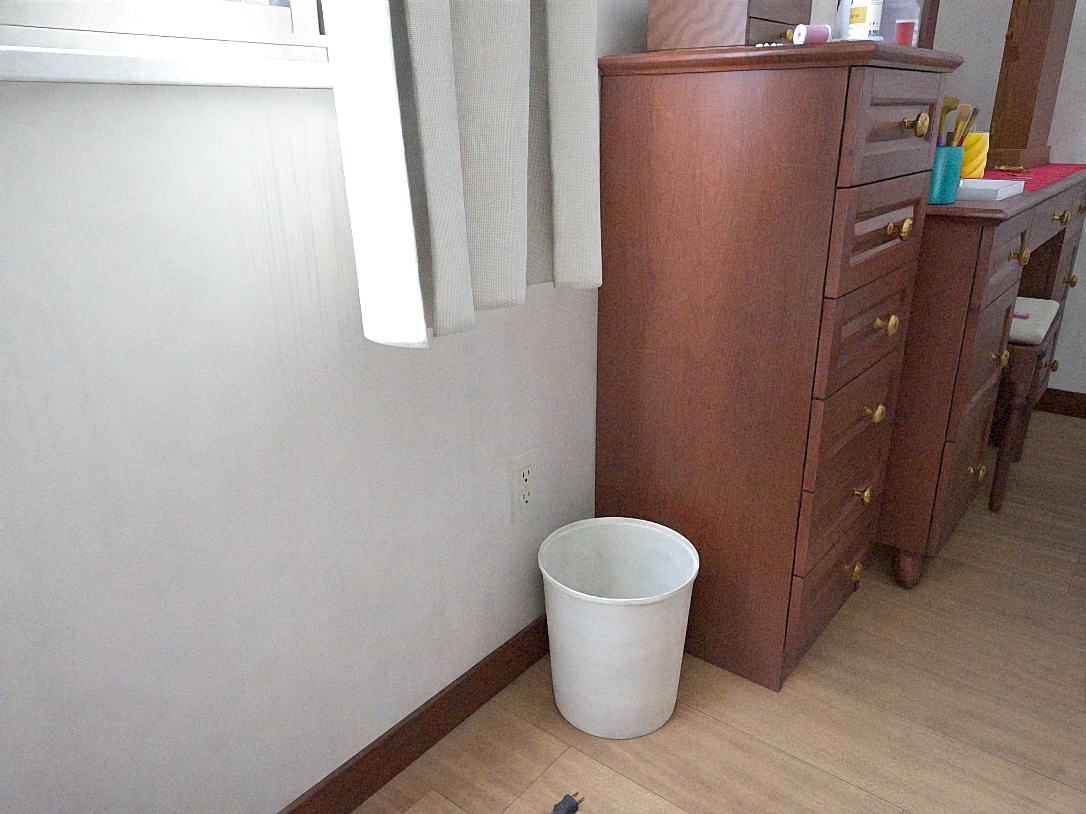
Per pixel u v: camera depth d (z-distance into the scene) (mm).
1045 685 1383
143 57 697
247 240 845
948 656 1455
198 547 875
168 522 842
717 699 1352
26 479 726
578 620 1195
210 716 934
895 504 1614
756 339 1211
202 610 896
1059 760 1226
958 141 1433
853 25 1232
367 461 1041
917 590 1653
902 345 1453
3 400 698
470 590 1268
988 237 1386
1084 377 2526
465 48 766
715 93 1147
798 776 1197
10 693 755
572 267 963
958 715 1315
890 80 1106
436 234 722
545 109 940
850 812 1136
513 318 1212
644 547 1377
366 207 707
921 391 1523
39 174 684
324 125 889
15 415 708
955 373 1477
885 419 1469
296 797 1067
